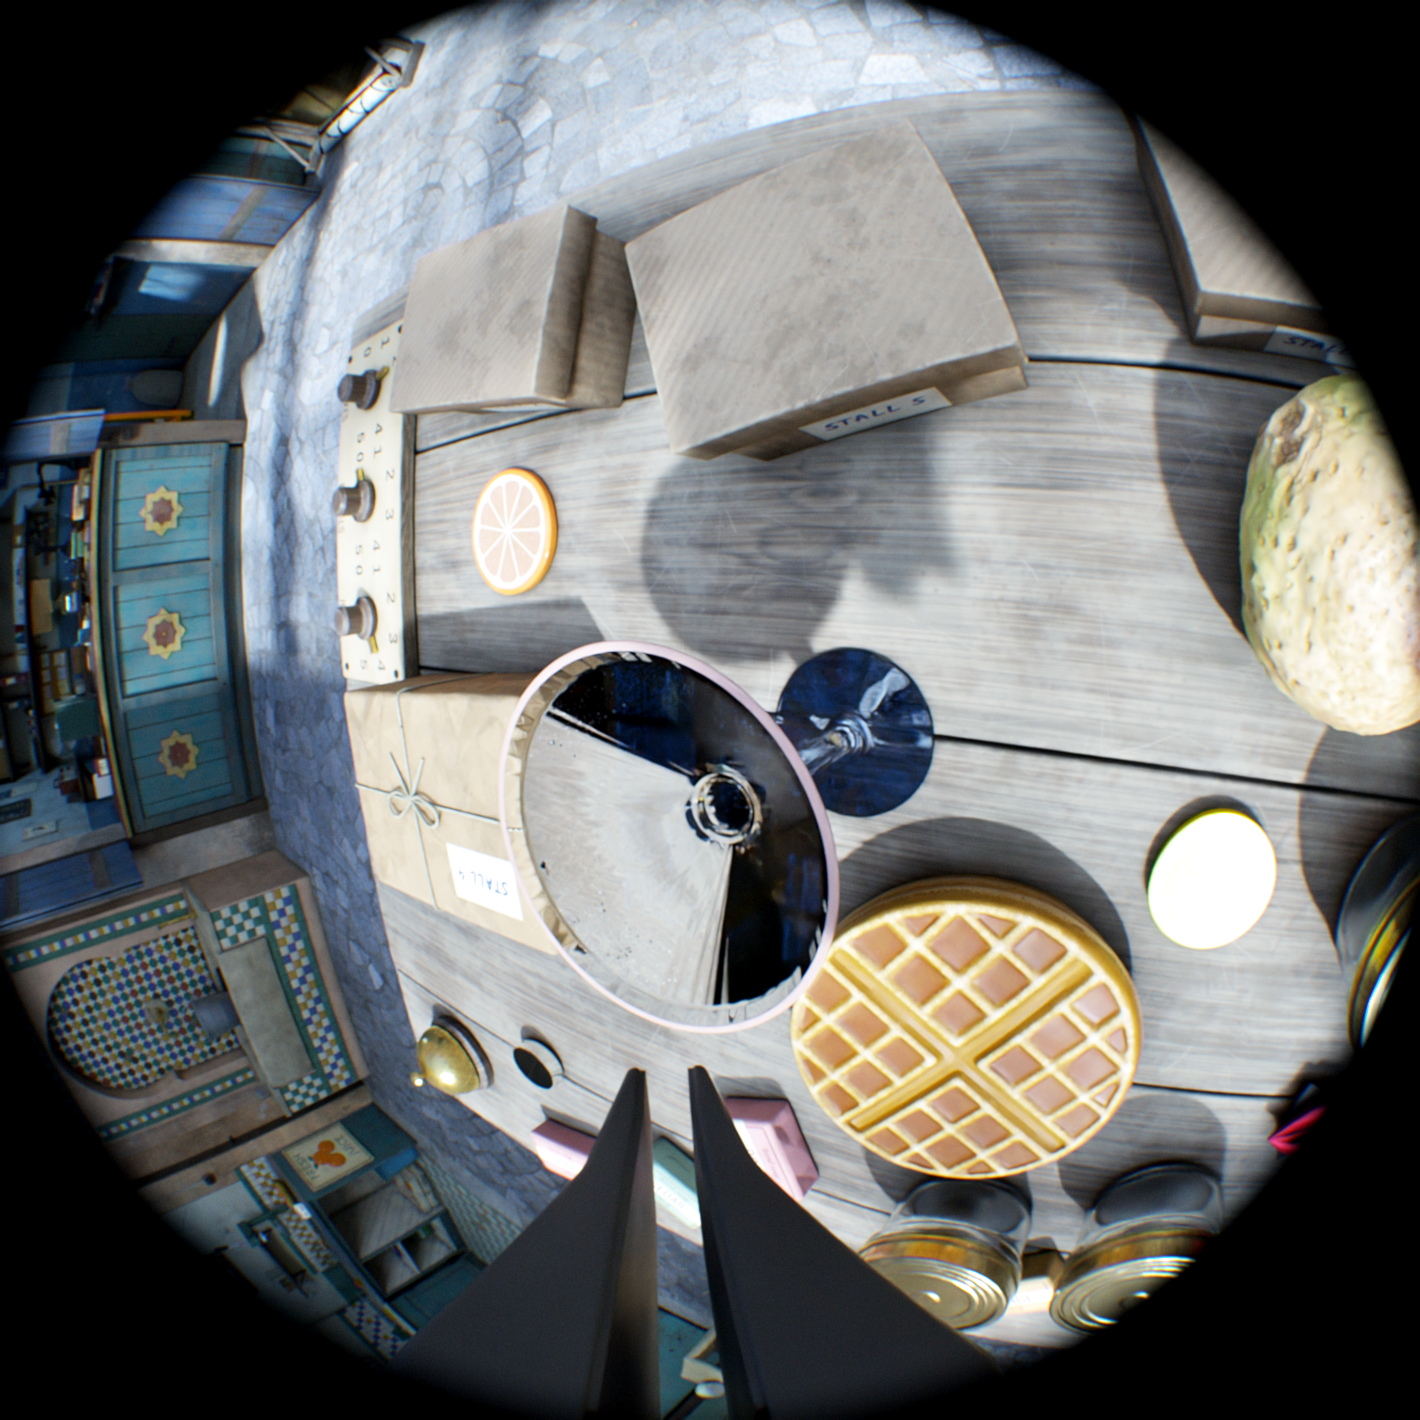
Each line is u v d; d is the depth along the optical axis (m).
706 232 0.221
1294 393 0.159
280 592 2.407
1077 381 0.217
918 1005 0.267
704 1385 1.253
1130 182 0.170
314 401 2.059
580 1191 0.066
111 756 2.133
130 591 2.171
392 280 1.690
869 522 0.284
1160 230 0.171
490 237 0.287
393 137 1.636
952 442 0.255
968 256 0.171
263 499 2.443
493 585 0.415
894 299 0.190
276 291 2.275
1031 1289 0.254
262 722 2.774
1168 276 0.178
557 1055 0.496
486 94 1.343
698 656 0.347
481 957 0.525
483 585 0.433
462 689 0.353
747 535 0.319
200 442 2.327
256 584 2.583
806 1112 0.363
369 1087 3.137
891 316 0.192
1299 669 0.139
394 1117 3.037
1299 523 0.120
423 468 0.454
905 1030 0.273
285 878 2.685
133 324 2.446
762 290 0.215
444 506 0.445
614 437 0.351
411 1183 2.949
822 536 0.297
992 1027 0.250
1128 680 0.232
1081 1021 0.224
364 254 1.783
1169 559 0.212
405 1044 2.556
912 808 0.297
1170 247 0.164
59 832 2.124
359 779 0.423
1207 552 0.202
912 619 0.281
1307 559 0.121
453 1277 2.917
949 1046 0.265
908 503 0.272
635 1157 0.074
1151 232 0.174
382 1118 3.058
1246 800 0.206
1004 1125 0.249
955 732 0.279
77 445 1.678
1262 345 0.155
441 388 0.324
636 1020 0.430
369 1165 2.661
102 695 2.075
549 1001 0.483
